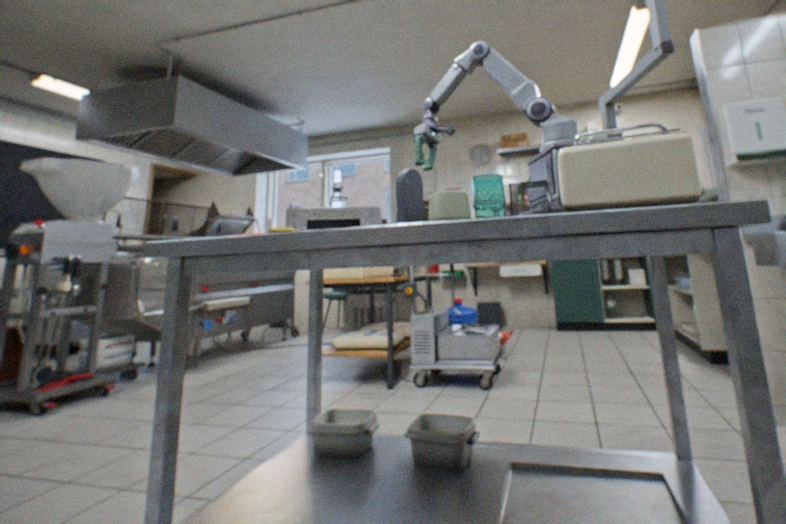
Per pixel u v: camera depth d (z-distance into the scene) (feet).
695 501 3.121
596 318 14.158
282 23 10.662
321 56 12.434
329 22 10.711
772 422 2.095
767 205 2.176
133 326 10.544
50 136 15.523
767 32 7.476
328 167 21.003
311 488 3.546
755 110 6.937
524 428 6.472
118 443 6.596
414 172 3.162
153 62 12.342
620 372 9.250
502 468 3.737
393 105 16.573
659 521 2.896
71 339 13.945
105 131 11.967
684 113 15.980
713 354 9.557
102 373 9.721
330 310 18.315
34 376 8.957
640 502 3.125
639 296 15.168
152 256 3.177
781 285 6.724
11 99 14.439
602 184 2.725
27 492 5.210
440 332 9.139
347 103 16.154
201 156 15.946
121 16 10.074
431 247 2.760
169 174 21.162
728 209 2.219
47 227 8.960
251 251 2.955
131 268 10.047
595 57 13.280
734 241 2.284
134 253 12.488
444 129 4.368
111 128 11.926
